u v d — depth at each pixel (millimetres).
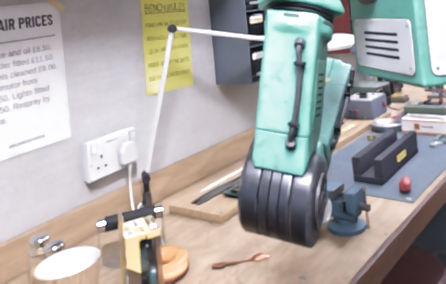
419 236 2424
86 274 849
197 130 1599
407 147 1532
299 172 549
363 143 1749
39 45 1204
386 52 604
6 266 1104
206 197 1354
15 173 1145
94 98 1312
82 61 1292
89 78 1304
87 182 1281
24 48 1176
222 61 1660
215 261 1065
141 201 1339
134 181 1384
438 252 2237
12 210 1136
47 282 832
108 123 1340
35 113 1185
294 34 566
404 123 1831
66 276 833
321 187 564
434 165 1480
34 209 1173
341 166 1540
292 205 541
